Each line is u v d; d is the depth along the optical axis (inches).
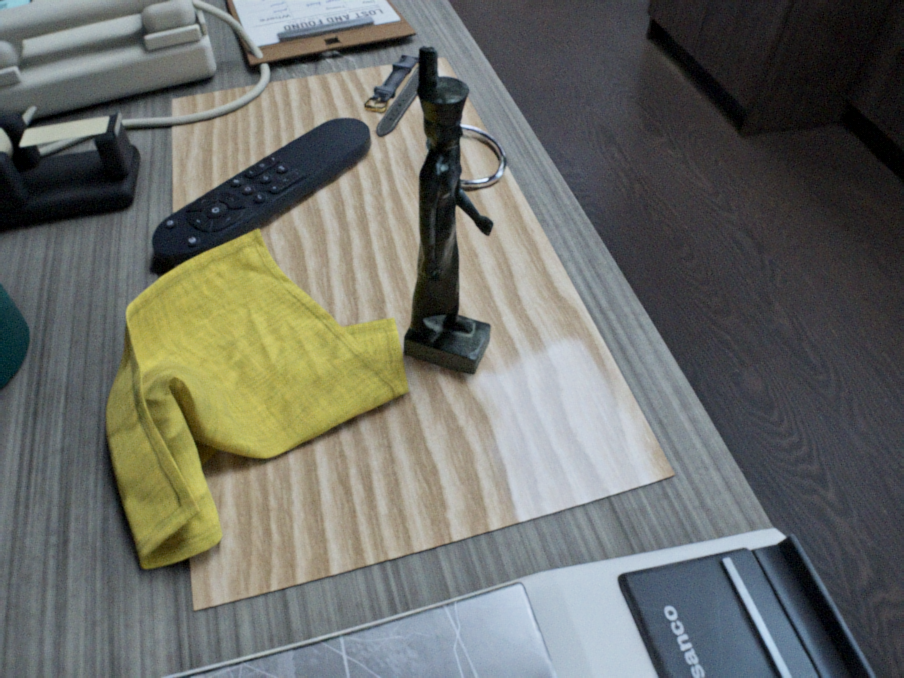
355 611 11.09
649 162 76.68
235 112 20.18
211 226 16.09
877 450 53.13
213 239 15.79
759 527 12.20
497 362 14.43
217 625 10.83
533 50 92.48
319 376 13.68
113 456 11.86
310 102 20.58
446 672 6.78
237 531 11.85
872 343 60.46
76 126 16.40
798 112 80.14
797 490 50.76
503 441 13.21
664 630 7.95
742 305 62.96
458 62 22.43
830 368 58.46
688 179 74.95
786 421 54.80
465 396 13.85
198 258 14.57
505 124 20.14
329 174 17.79
